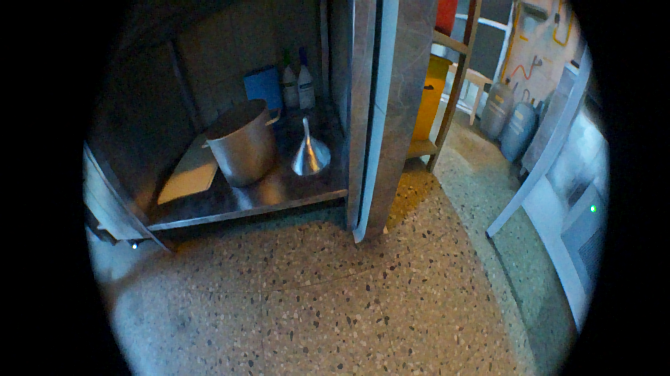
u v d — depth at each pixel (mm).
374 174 340
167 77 372
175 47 359
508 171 814
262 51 637
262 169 425
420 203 636
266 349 292
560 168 346
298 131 600
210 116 715
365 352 312
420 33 170
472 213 590
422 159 832
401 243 523
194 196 370
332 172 453
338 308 391
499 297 331
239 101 748
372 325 359
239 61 617
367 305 397
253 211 369
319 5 561
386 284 435
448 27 377
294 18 589
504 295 328
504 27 693
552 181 419
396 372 269
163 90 360
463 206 619
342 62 486
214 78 603
